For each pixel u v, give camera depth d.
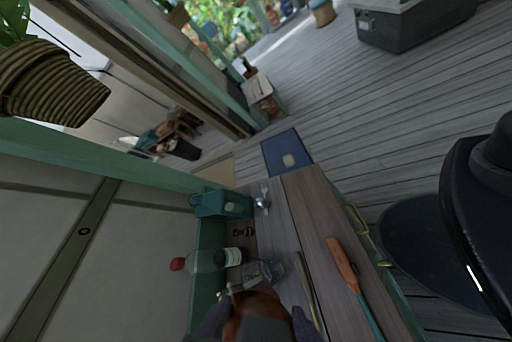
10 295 0.360
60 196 0.494
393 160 1.140
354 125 1.457
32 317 0.364
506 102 0.964
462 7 1.262
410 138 1.150
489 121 0.960
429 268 0.659
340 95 1.738
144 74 1.397
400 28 1.358
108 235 0.534
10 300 0.357
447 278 0.623
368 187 1.142
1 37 0.216
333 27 2.560
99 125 3.496
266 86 1.882
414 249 0.709
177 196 0.815
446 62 1.279
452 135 1.032
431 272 0.651
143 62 1.366
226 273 0.530
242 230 0.581
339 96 1.738
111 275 0.497
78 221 0.493
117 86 2.742
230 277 0.518
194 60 1.965
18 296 0.366
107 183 0.606
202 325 0.137
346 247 0.388
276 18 3.855
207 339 0.110
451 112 1.090
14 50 0.212
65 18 1.037
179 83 1.484
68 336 0.388
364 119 1.431
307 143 1.658
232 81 3.078
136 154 4.573
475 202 0.237
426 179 0.987
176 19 1.088
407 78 1.398
